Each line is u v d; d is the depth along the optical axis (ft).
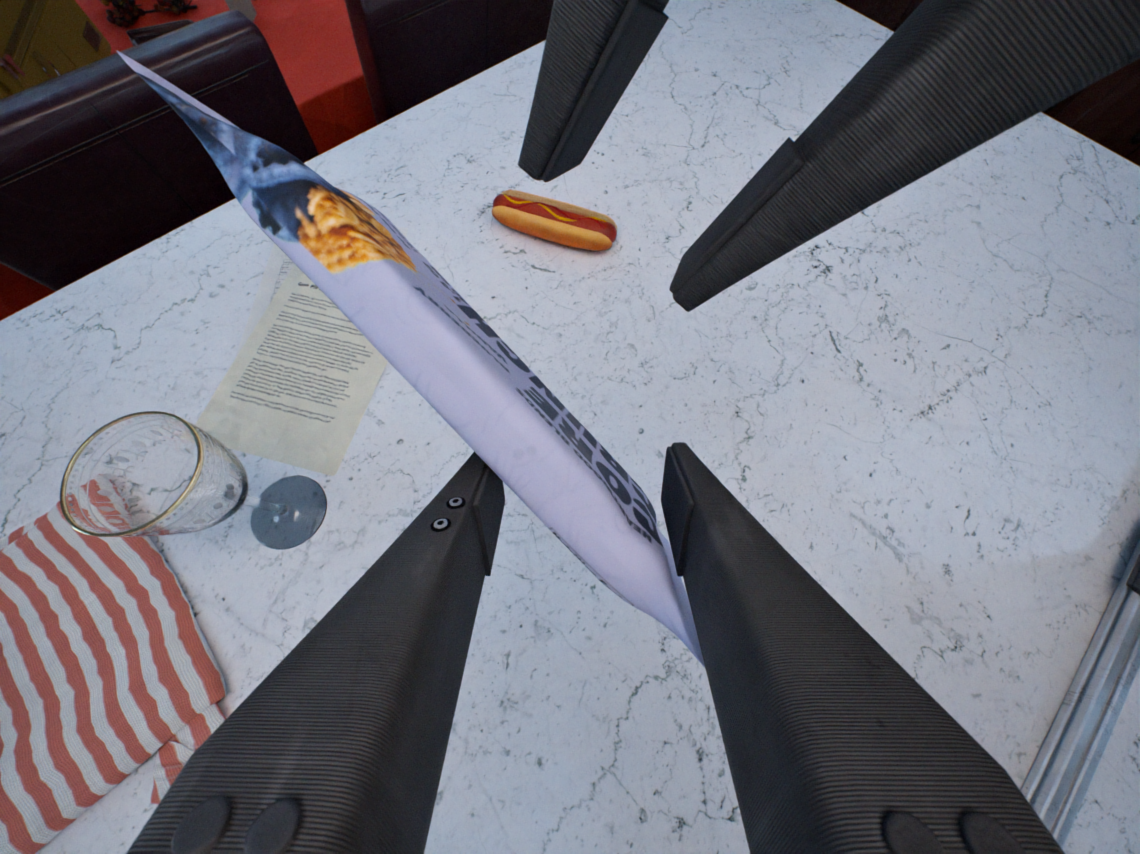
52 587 1.076
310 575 1.149
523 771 1.013
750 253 0.185
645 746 1.042
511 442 0.274
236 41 1.601
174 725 0.968
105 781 0.939
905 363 1.486
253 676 1.058
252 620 1.103
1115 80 4.726
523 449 0.274
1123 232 1.779
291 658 0.171
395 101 2.177
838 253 1.659
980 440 1.389
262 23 2.780
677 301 0.212
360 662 0.169
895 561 1.234
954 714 1.097
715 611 0.220
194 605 1.110
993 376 1.483
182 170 1.803
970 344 1.529
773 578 0.203
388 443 1.295
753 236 0.180
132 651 1.031
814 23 2.248
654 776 1.021
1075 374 1.502
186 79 1.573
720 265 0.193
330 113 2.652
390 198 1.658
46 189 1.530
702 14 2.229
